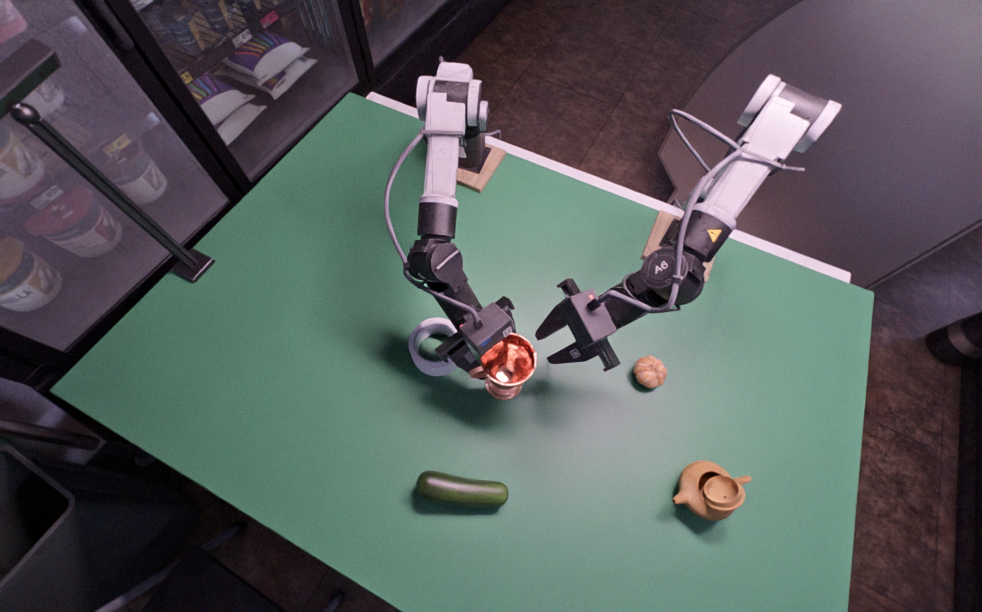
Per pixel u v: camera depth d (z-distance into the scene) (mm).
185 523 1381
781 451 747
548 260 914
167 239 792
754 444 751
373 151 1043
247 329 820
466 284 647
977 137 1029
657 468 727
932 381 1752
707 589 650
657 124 2405
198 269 863
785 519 697
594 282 892
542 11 2878
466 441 738
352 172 1010
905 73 1070
